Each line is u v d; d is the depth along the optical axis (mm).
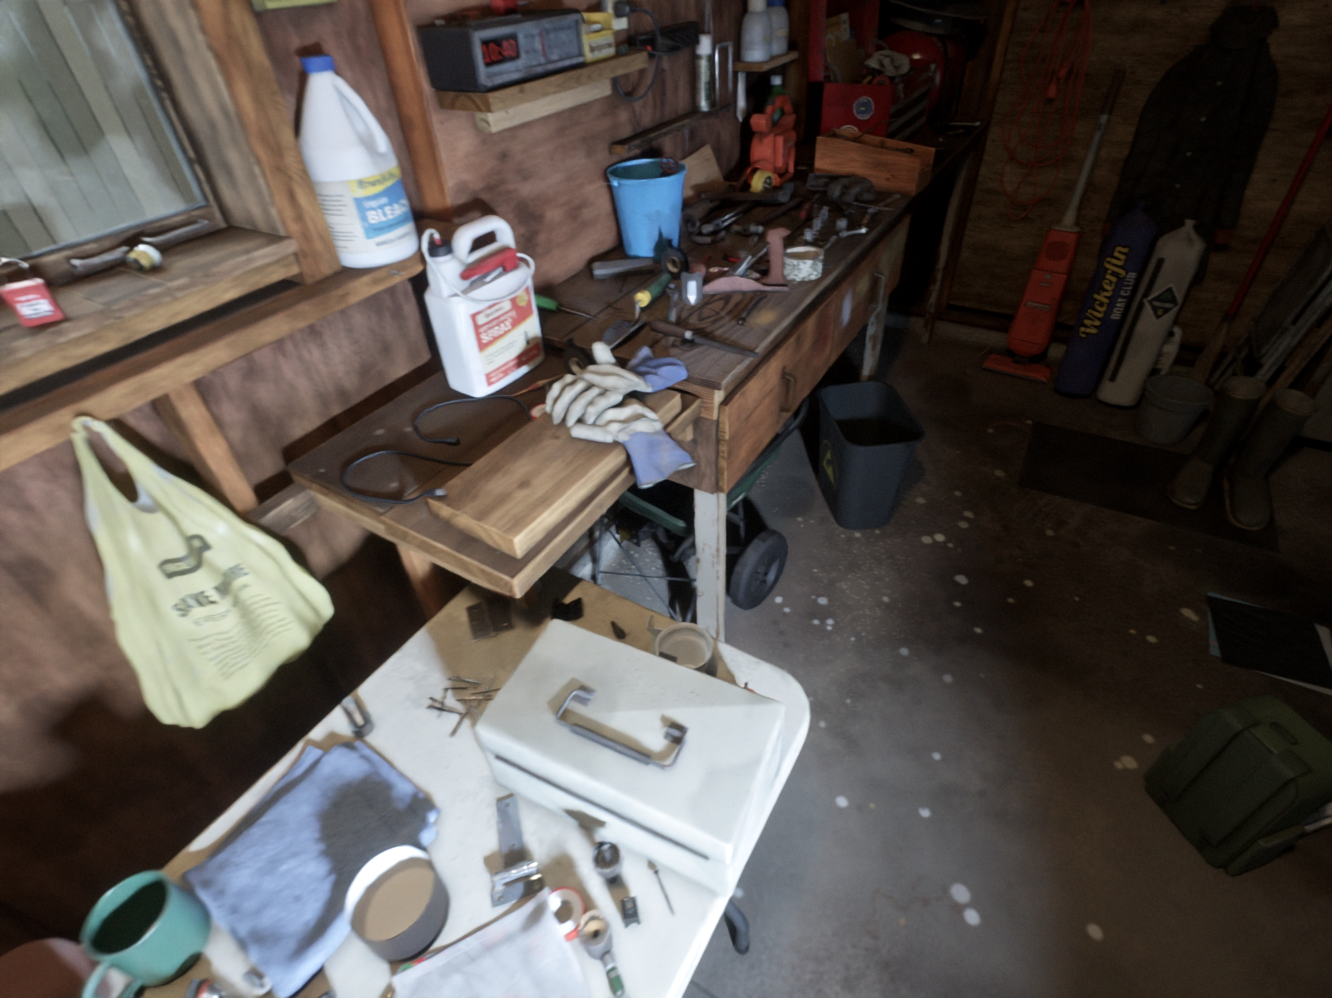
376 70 1192
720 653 1014
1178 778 1432
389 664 1031
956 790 1581
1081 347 2670
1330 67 2153
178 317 964
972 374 3001
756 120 1960
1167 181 2414
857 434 2389
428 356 1487
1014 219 2858
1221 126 2274
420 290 1415
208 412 1041
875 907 1403
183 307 965
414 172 1311
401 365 1432
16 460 816
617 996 684
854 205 1961
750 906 1417
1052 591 2026
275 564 1087
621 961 716
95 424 859
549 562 992
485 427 1233
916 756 1650
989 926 1366
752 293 1526
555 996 692
